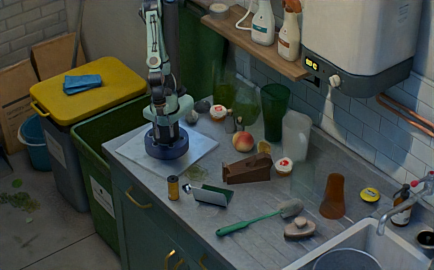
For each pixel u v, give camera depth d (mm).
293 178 2966
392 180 2841
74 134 3636
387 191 2862
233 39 3000
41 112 3772
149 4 2758
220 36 3400
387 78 2504
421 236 2702
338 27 2404
